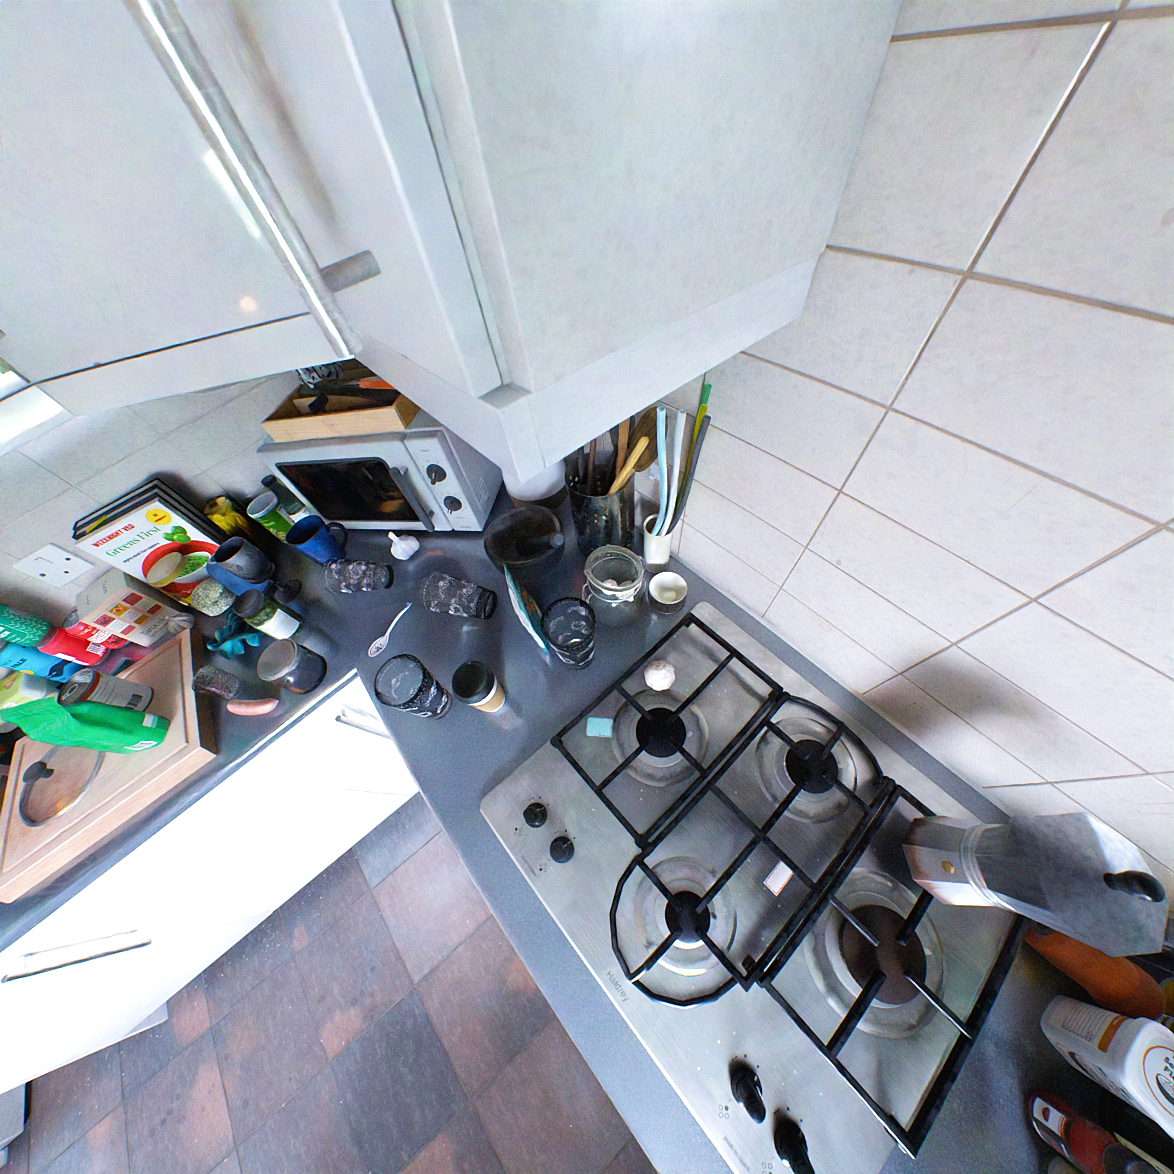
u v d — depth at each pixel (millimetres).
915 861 375
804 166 184
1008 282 192
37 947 541
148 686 659
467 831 507
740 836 458
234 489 832
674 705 561
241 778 654
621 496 592
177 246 266
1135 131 132
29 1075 728
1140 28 117
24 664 654
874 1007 347
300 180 158
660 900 428
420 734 591
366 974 1073
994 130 161
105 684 576
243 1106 909
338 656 690
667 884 438
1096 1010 294
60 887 505
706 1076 337
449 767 558
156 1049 991
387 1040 977
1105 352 178
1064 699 304
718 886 403
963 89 159
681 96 122
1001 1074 307
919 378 258
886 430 300
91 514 657
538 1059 928
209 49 139
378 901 1187
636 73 109
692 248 174
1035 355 201
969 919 373
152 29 82
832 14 135
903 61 167
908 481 311
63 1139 880
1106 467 204
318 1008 1031
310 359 356
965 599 330
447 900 1174
